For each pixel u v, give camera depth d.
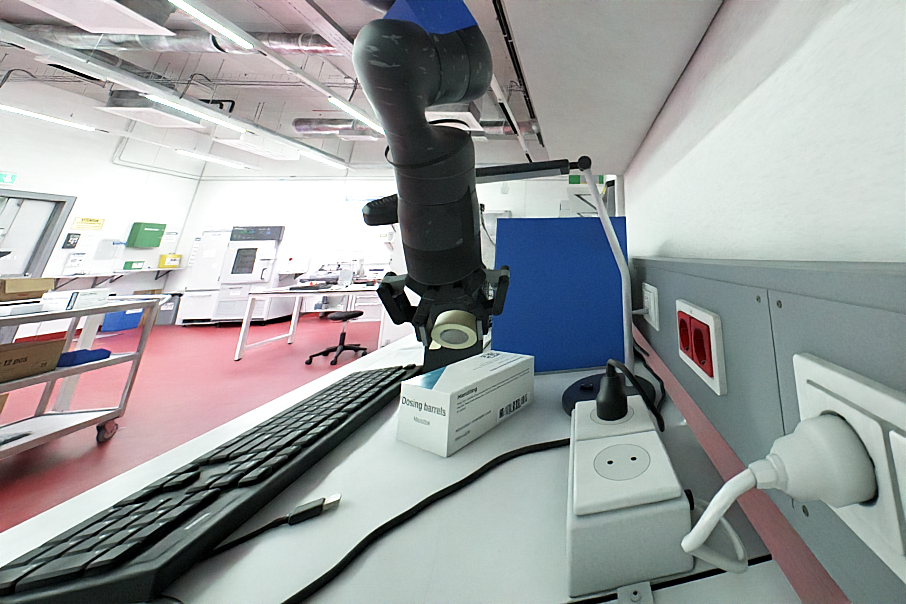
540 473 0.317
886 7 0.215
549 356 0.608
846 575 0.161
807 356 0.192
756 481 0.139
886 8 0.215
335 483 0.299
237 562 0.215
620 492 0.221
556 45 0.555
